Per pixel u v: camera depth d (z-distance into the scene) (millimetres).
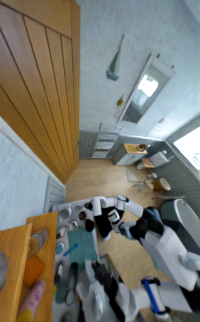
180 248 419
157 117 1343
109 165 2333
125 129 1469
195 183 1594
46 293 299
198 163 1643
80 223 768
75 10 356
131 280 1182
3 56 241
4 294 138
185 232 473
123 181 2170
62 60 417
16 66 279
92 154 1933
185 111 1332
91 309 519
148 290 435
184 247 426
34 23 265
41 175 606
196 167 1567
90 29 510
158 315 375
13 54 257
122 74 753
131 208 555
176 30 572
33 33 274
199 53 707
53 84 437
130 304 405
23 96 338
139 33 558
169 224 496
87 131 1302
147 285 451
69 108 668
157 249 429
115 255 1292
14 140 330
